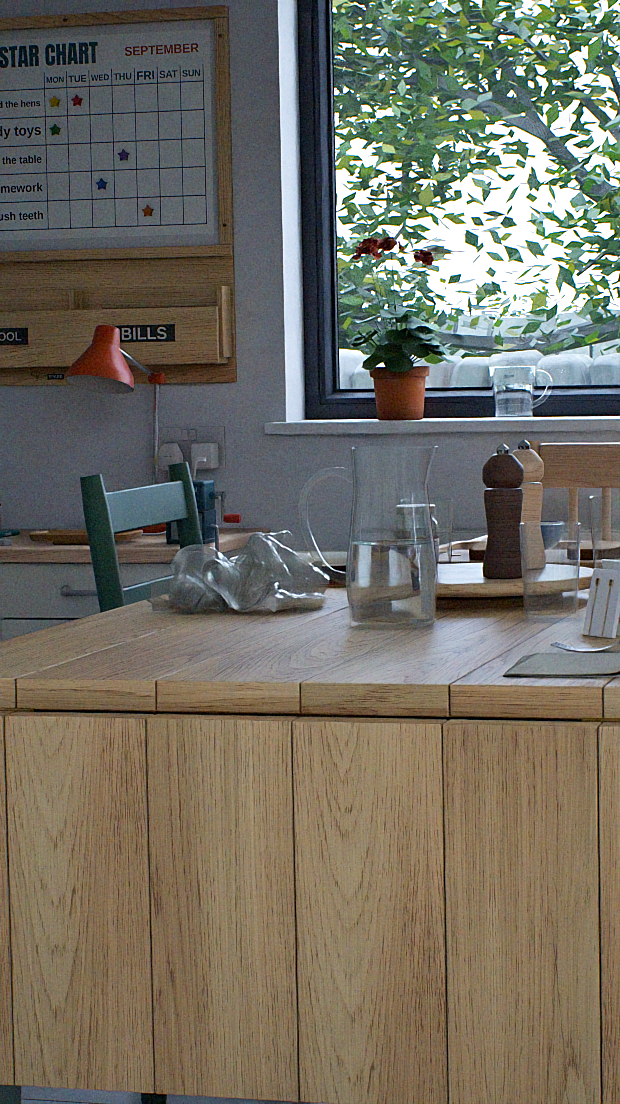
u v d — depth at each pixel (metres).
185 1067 2.622
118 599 3.647
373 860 2.554
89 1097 3.872
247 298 5.231
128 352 5.222
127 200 5.265
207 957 2.607
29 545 4.879
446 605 3.313
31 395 5.368
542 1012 2.521
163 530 5.125
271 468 5.245
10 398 5.380
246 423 5.251
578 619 3.147
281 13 5.193
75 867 2.637
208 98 5.205
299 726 2.563
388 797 2.545
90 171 5.281
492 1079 2.539
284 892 2.580
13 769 2.646
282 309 5.214
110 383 5.084
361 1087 2.575
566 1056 2.518
